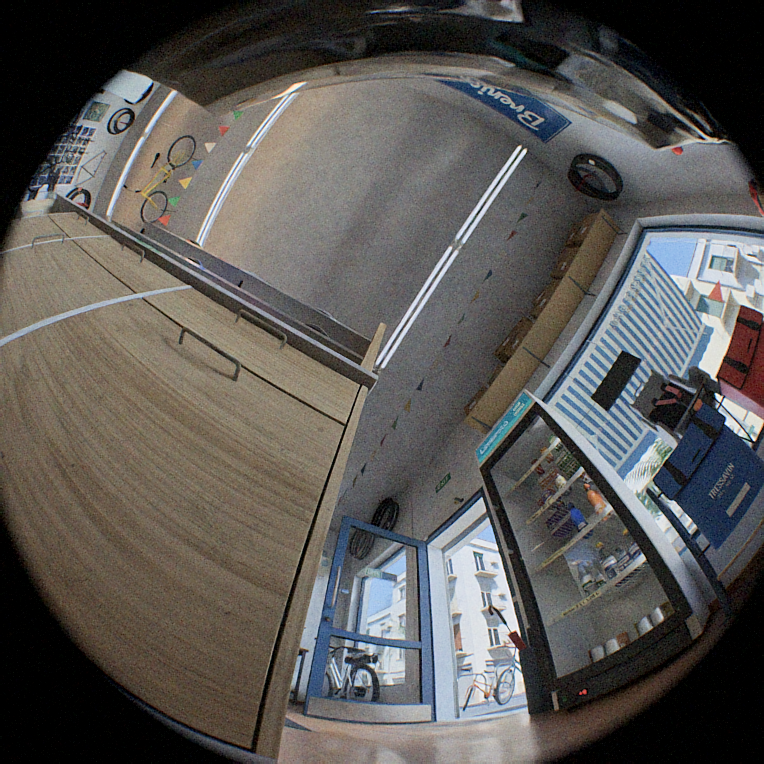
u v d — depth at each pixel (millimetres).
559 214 2655
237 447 316
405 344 3366
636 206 1783
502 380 2741
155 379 301
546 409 1551
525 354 2632
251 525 238
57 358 165
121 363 268
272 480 308
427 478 3695
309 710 711
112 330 292
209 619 125
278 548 233
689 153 554
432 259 2984
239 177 2538
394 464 4028
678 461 481
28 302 126
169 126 1910
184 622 107
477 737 254
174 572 140
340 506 4412
